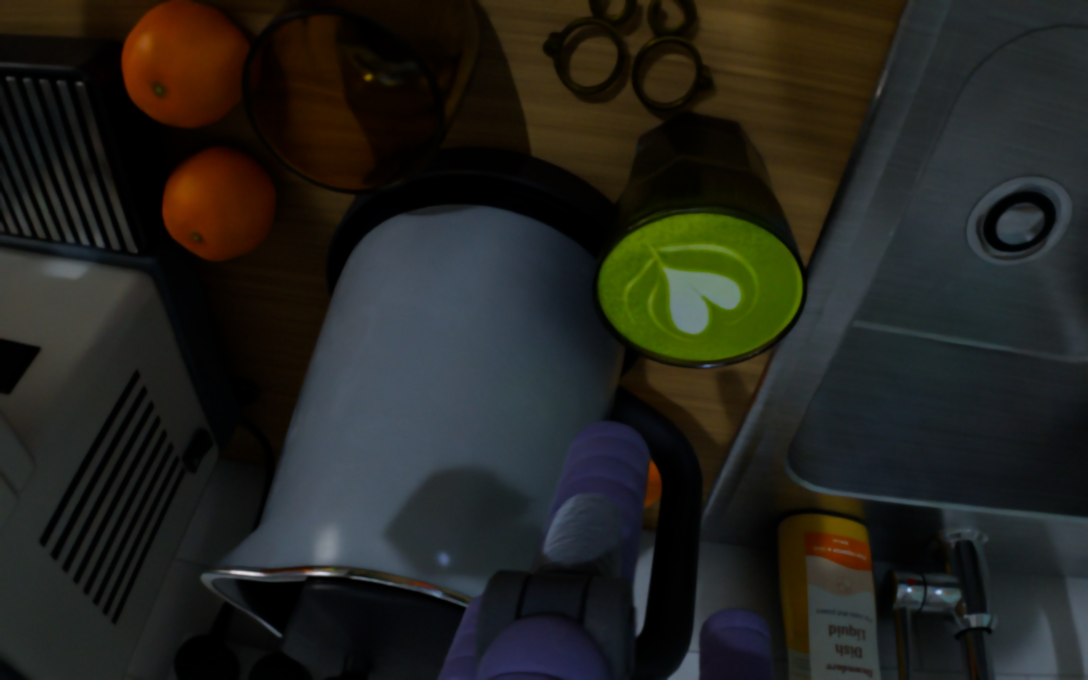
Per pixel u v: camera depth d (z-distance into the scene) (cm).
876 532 56.6
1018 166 49.9
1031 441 57.2
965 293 59.4
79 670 34.5
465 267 31.9
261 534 26.7
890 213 35.1
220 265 44.0
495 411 28.4
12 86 30.2
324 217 40.3
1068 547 55.7
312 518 25.7
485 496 26.5
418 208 35.0
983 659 48.4
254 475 60.5
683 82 32.0
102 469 35.5
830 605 49.7
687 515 36.8
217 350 48.0
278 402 53.9
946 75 29.4
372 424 27.4
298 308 46.0
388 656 25.9
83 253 38.2
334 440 27.6
